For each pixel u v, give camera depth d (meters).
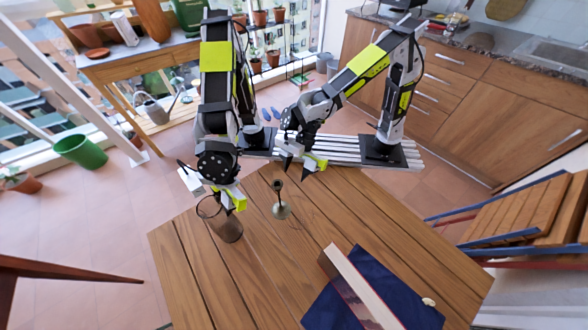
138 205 1.493
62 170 1.709
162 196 1.543
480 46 1.171
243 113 0.665
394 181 1.631
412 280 0.540
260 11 1.844
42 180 1.641
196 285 0.533
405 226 0.637
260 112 2.240
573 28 1.179
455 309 0.498
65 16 1.158
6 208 1.476
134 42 1.298
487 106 1.293
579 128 1.032
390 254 0.583
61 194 1.555
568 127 1.061
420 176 1.663
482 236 0.728
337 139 0.840
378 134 0.730
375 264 0.565
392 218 0.655
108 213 1.451
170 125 1.689
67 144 1.624
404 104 0.564
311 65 2.878
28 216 1.435
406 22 0.417
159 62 1.342
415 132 1.862
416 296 0.515
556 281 0.565
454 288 0.527
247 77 0.559
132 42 1.285
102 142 1.825
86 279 0.847
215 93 0.383
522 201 0.720
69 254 1.268
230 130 0.356
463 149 1.543
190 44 1.391
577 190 0.593
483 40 1.234
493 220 0.762
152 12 1.244
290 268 0.560
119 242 1.317
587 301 0.500
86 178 1.654
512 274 0.723
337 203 0.691
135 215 1.441
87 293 1.132
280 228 0.634
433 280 0.539
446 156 1.740
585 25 1.143
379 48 0.431
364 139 0.831
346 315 0.490
